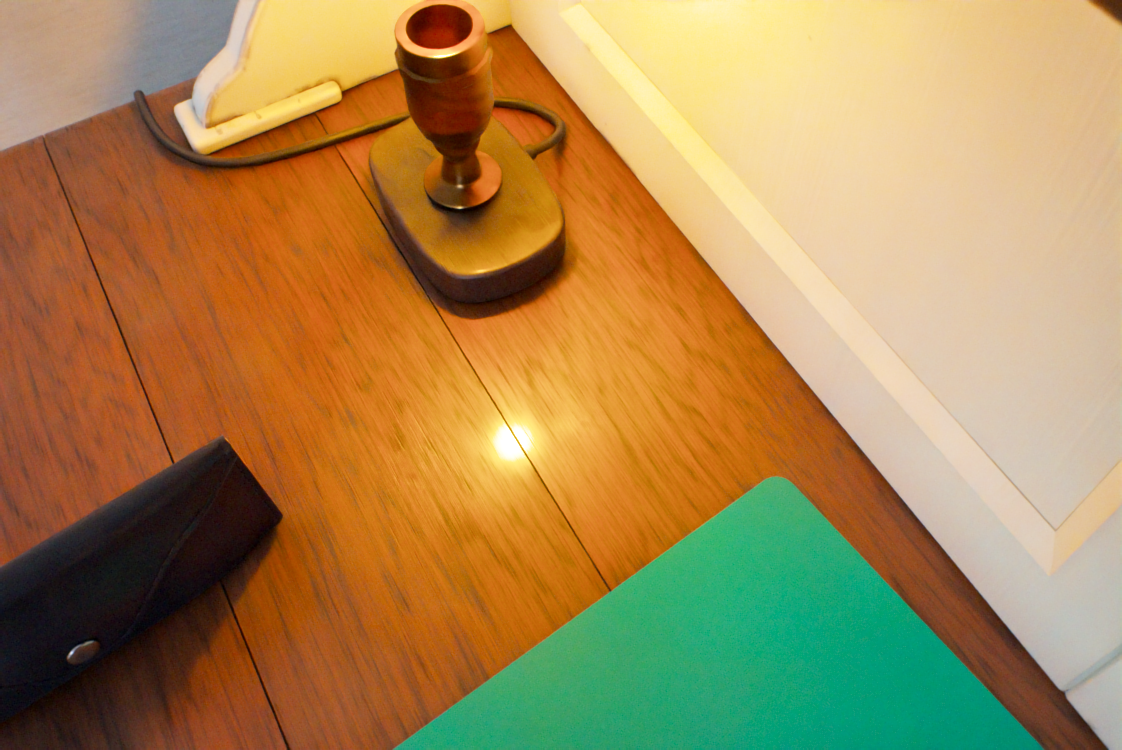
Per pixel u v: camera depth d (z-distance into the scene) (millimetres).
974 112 309
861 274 402
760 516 429
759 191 445
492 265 479
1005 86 293
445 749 382
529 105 562
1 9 719
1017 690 392
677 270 505
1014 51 285
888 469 434
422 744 383
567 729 385
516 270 483
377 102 574
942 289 360
